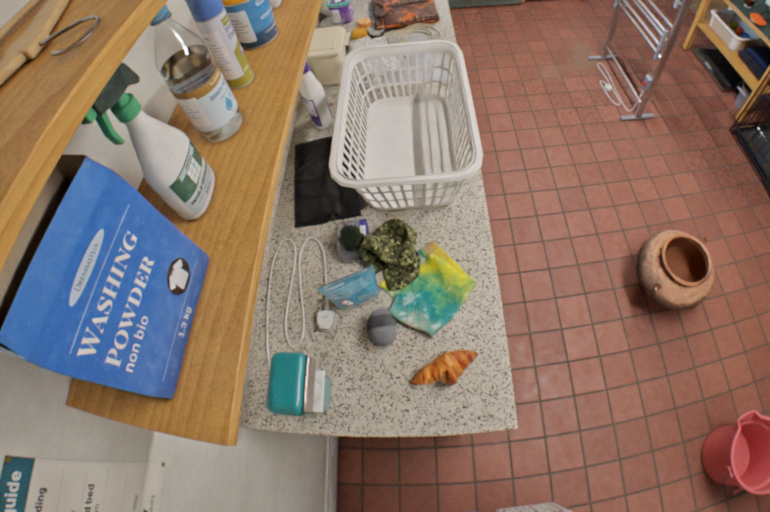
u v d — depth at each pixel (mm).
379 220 1055
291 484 876
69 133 200
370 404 735
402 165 1173
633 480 1068
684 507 940
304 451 1023
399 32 1650
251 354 813
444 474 1207
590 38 2935
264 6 727
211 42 607
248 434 736
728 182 1913
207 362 369
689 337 1412
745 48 2262
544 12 3232
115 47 247
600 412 1284
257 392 760
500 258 1832
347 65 1185
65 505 261
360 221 1038
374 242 930
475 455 1246
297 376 561
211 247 471
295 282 949
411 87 1406
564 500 1072
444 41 1213
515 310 1647
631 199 1949
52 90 209
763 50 2099
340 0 1672
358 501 1154
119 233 309
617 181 2038
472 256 956
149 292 337
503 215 1991
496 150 2285
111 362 268
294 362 576
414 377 754
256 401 746
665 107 2365
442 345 813
